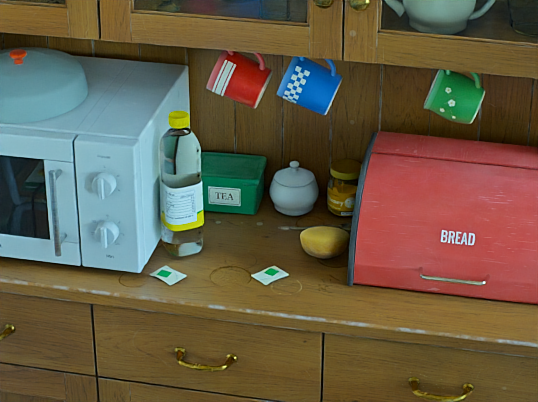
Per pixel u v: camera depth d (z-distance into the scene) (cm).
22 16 258.0
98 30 255.9
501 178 263.1
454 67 243.1
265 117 290.0
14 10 257.8
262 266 271.9
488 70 241.9
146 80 278.9
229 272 270.2
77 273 270.6
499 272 257.9
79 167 259.8
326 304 260.4
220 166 289.9
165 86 276.4
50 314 271.4
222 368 263.2
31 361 277.8
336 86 258.6
